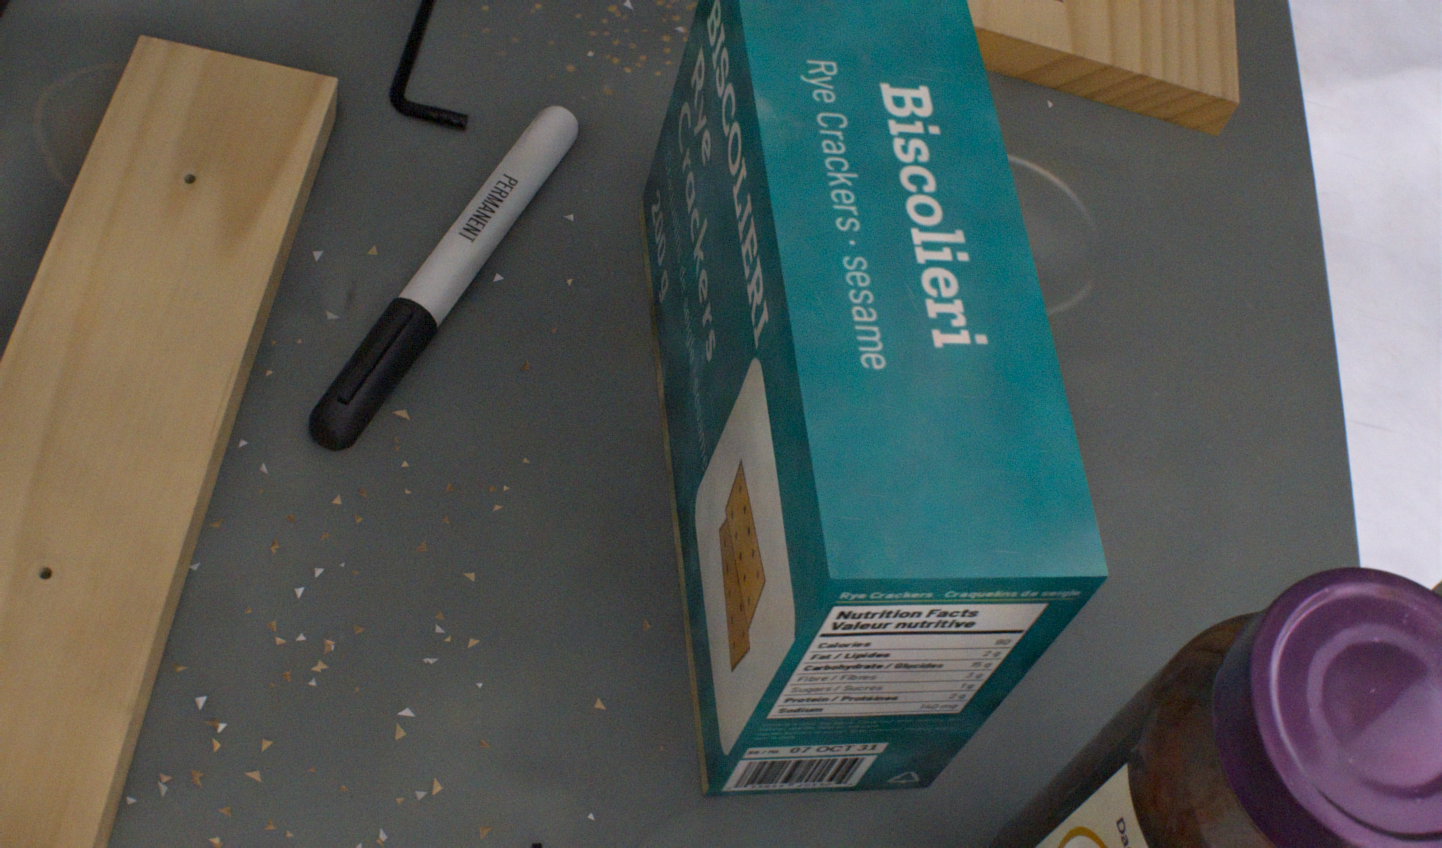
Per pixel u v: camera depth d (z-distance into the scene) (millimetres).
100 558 447
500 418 516
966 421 393
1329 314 608
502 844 451
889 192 423
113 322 483
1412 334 1352
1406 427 1301
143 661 435
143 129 519
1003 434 393
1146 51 628
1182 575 538
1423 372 1334
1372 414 1300
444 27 589
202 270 498
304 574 478
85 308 483
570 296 543
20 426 461
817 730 437
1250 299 603
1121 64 621
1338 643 355
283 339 514
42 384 468
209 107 528
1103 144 626
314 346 515
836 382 391
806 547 382
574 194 564
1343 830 331
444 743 462
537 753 466
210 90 531
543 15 601
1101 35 627
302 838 440
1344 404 1299
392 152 557
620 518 507
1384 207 1419
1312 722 343
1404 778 342
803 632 386
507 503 502
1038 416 398
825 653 397
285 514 486
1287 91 663
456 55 584
